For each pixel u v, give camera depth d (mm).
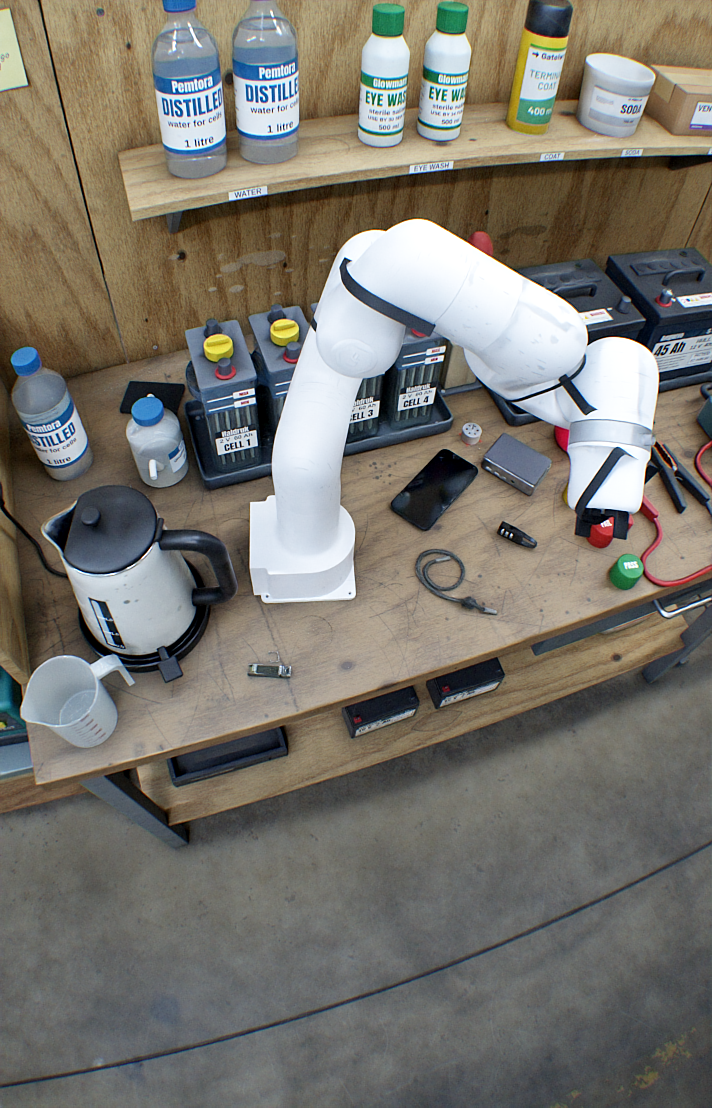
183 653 905
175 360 1216
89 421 1136
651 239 1363
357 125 934
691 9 920
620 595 979
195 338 966
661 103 978
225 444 1018
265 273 1158
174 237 1040
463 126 945
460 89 848
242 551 1007
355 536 1024
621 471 592
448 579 989
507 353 572
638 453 590
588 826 1612
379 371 623
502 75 963
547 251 1312
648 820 1616
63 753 837
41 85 773
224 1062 1305
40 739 846
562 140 938
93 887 1509
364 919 1494
